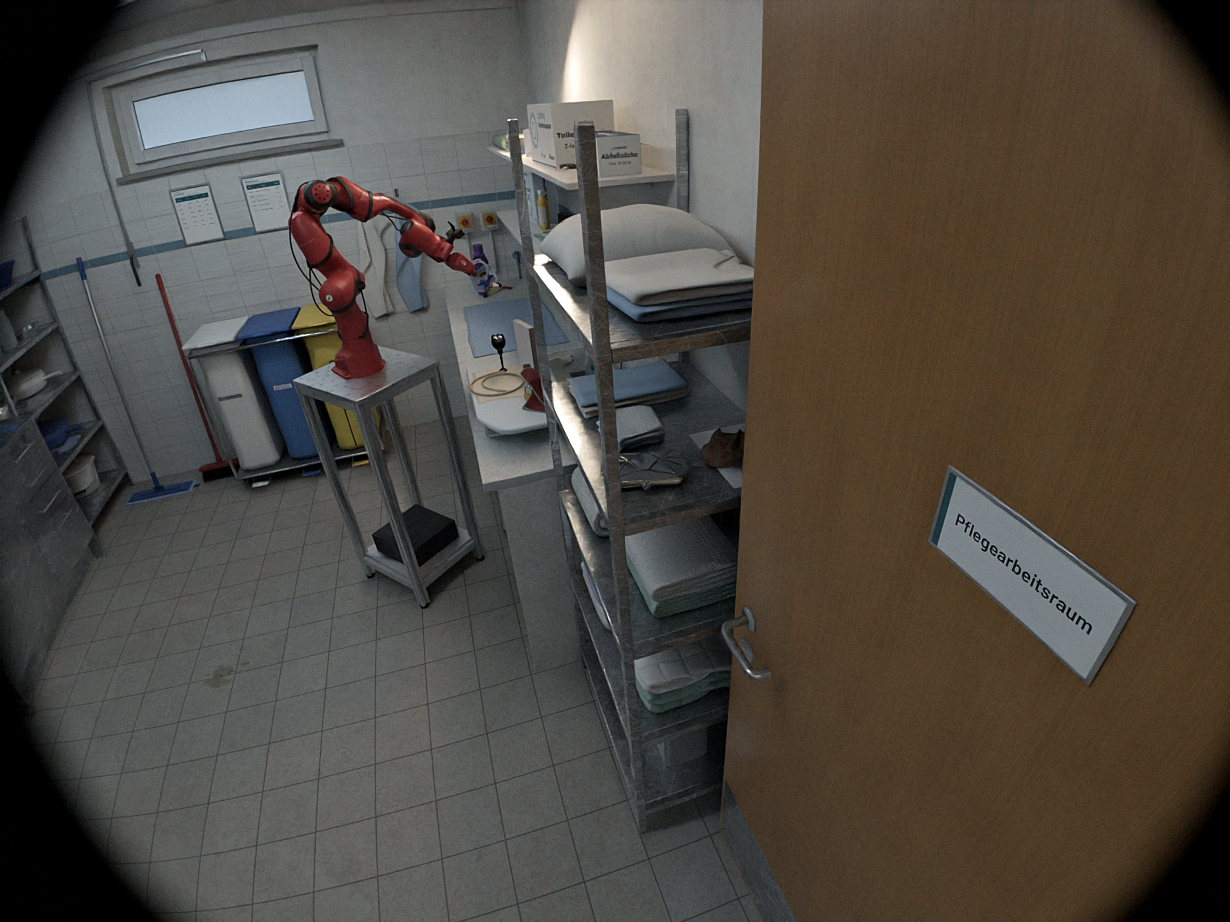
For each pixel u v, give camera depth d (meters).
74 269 2.908
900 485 0.660
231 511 3.278
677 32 1.388
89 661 2.308
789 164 0.729
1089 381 0.419
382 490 2.270
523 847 1.717
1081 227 0.397
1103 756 0.452
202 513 3.269
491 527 3.075
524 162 2.079
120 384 3.178
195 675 2.274
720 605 1.412
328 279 2.030
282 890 1.575
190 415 3.528
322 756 1.980
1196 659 0.365
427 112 3.215
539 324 1.569
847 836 0.941
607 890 1.604
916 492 0.636
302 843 1.708
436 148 3.316
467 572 2.790
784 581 0.990
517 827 1.771
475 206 3.543
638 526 1.130
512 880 1.631
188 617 2.559
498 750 2.005
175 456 3.609
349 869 1.646
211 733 2.042
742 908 1.544
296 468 3.657
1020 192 0.438
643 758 1.822
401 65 3.055
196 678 2.261
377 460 2.189
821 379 0.766
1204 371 0.335
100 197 2.801
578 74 2.259
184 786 1.847
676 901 1.570
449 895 1.592
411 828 1.765
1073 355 0.427
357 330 2.161
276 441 3.507
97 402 3.279
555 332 2.901
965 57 0.451
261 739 2.030
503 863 1.675
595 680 2.083
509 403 2.063
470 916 1.542
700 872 1.637
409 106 3.169
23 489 2.336
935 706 0.668
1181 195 0.323
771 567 1.027
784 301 0.811
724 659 1.562
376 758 1.978
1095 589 0.440
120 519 3.236
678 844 1.712
